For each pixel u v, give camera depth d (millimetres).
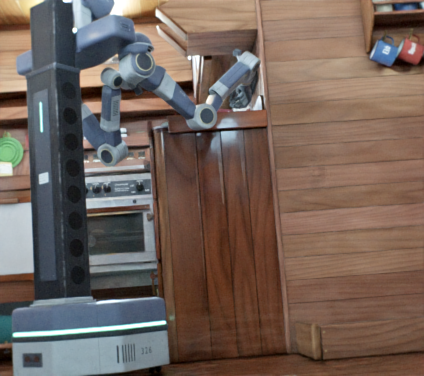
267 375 2075
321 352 2384
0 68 4317
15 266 3728
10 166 4082
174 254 2771
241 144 2852
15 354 2262
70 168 2341
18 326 2264
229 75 2641
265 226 2805
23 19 4295
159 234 2821
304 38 2933
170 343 2725
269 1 2952
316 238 2805
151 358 2258
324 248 2801
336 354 2384
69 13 2466
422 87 2924
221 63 3342
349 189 2842
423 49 2843
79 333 2161
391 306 2777
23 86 4307
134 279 4315
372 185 2849
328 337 2392
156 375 2322
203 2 2942
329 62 2922
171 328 2729
